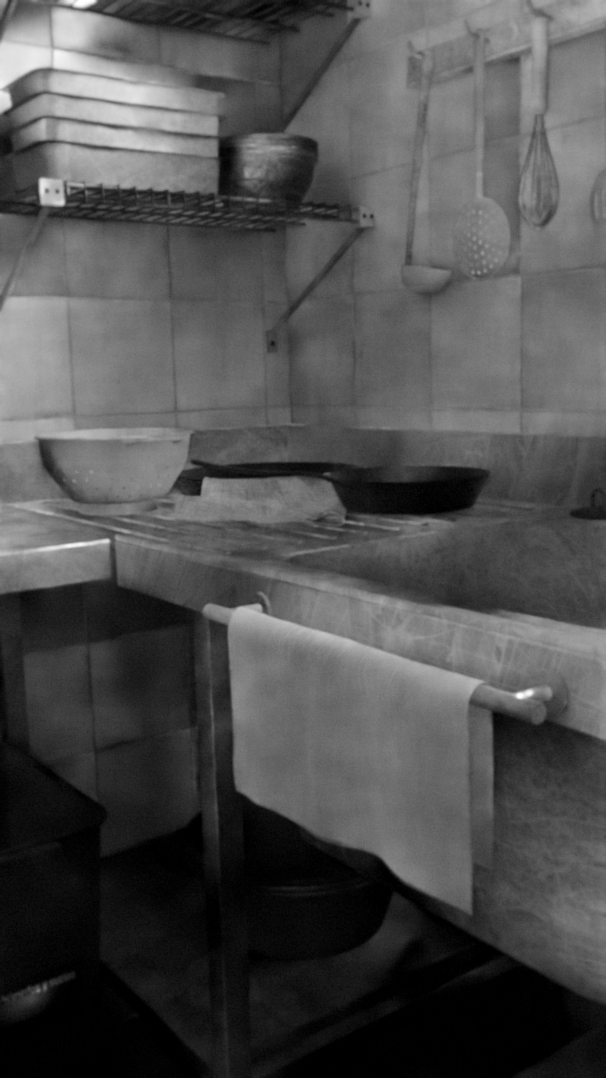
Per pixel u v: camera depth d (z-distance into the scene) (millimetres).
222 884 1270
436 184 1753
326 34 1931
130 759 2012
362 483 1496
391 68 1806
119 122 1617
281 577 1064
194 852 1598
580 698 774
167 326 1962
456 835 812
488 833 818
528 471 1631
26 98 1570
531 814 919
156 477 1580
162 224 1927
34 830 1598
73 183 1518
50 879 1345
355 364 1974
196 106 1690
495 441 1679
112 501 1579
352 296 1956
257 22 1888
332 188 1967
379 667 865
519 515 1475
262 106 2033
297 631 963
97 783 1976
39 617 1873
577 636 784
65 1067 1399
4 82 1739
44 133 1564
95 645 1943
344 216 1948
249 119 2019
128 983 1526
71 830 1353
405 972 1534
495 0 1611
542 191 1542
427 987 1523
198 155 1688
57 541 1357
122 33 1850
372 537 1318
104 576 1363
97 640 1945
